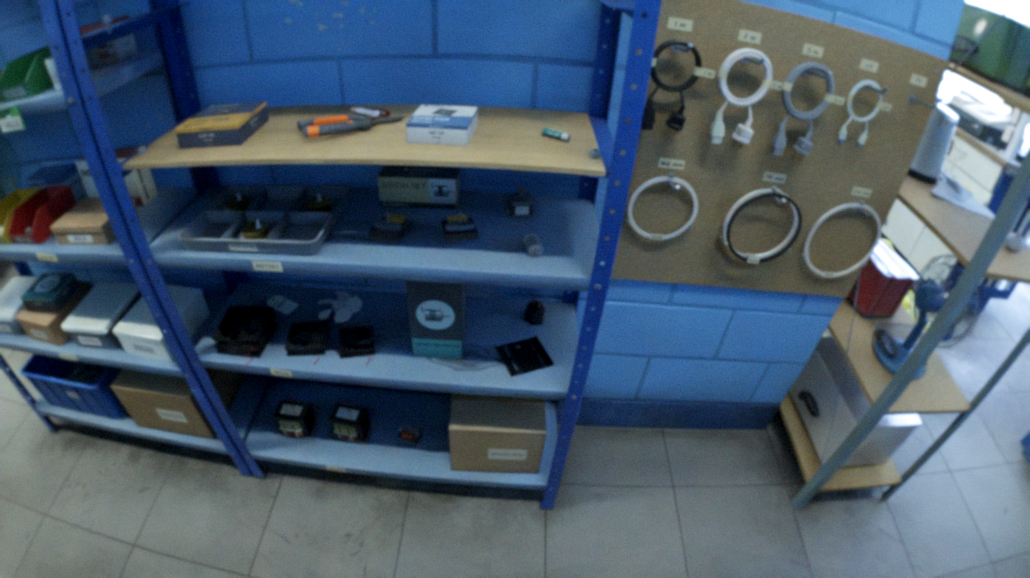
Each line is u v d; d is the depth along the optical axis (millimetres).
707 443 1567
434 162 731
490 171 1071
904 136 891
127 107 983
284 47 903
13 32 828
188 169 1094
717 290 1237
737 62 853
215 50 903
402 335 1156
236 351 1071
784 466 1484
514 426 1209
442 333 1055
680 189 1047
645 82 624
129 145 1049
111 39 683
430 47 901
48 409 1356
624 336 1360
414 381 1052
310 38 892
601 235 788
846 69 823
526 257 889
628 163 704
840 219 1049
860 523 1297
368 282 1295
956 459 1447
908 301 1661
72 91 645
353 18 866
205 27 869
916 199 981
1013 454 1428
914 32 752
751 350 1367
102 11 826
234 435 1264
